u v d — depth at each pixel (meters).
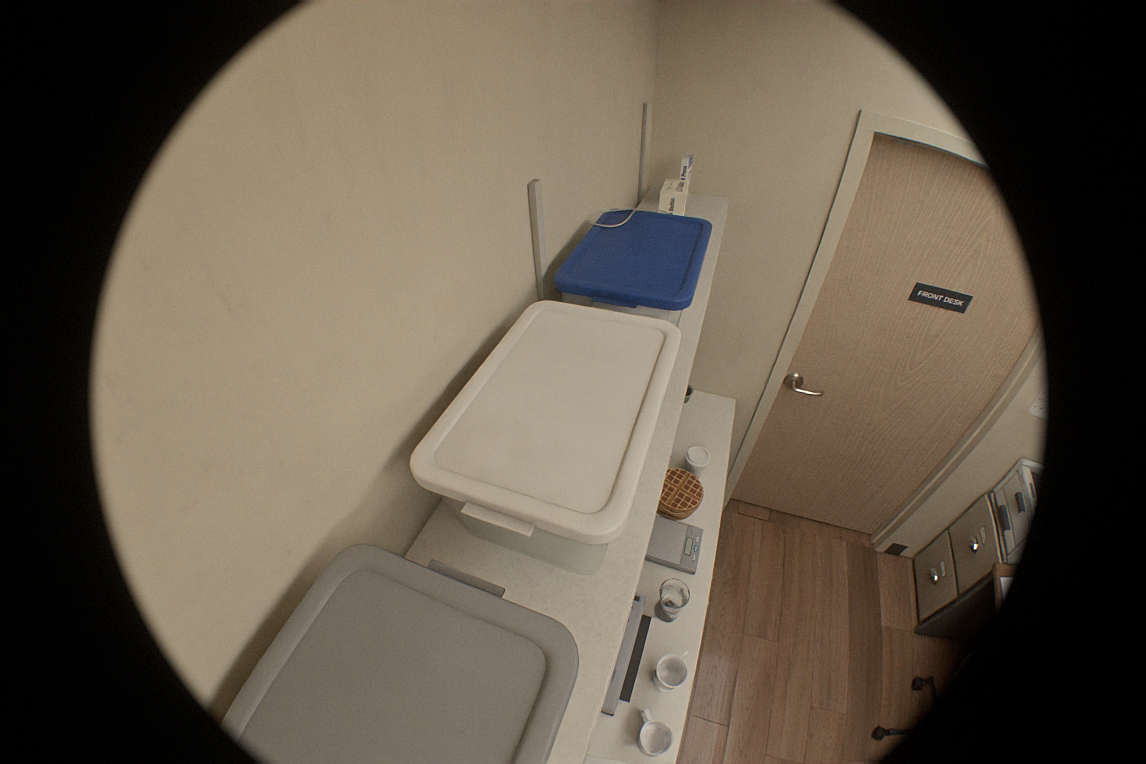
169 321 0.211
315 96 0.258
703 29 1.026
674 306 0.596
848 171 1.125
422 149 0.375
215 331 0.240
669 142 1.271
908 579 2.070
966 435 1.605
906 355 1.519
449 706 0.256
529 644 0.285
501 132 0.492
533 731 0.243
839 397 1.764
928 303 1.356
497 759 0.234
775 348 1.632
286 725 0.241
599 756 0.969
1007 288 1.191
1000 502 1.544
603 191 0.940
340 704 0.254
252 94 0.215
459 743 0.240
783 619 1.991
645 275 0.651
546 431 0.426
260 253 0.257
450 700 0.259
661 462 0.572
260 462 0.292
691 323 0.805
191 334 0.226
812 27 0.919
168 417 0.221
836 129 1.073
